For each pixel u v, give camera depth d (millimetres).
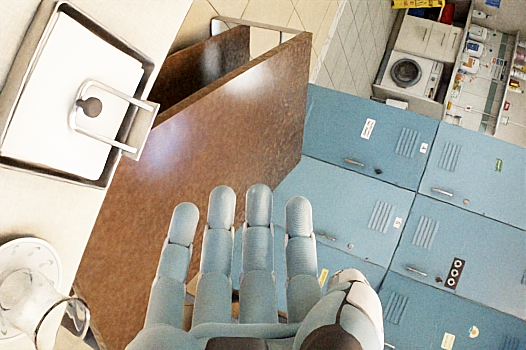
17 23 290
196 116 1089
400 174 2147
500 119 4501
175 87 1414
